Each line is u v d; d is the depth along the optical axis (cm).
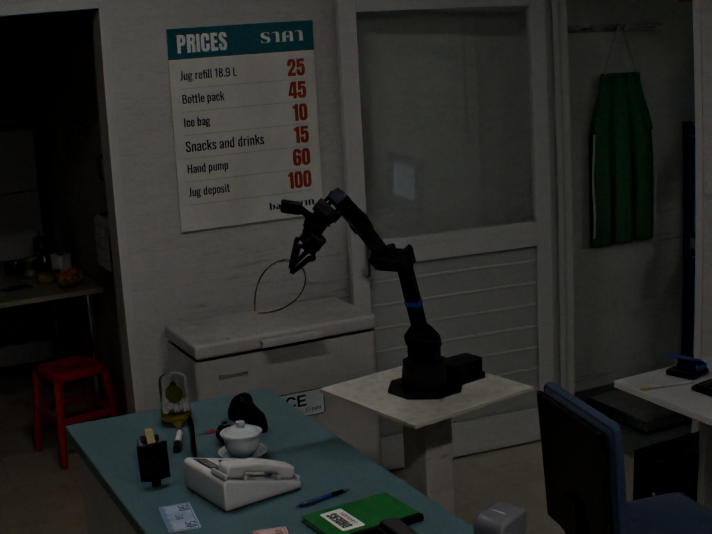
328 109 470.9
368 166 483.7
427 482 320.1
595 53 527.4
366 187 485.0
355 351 438.8
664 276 570.1
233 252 462.7
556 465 318.3
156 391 457.7
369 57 475.2
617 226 546.0
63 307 670.8
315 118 467.5
